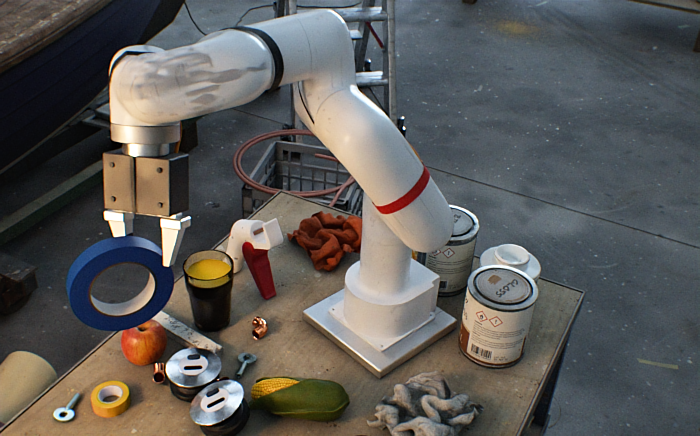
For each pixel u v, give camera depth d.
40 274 2.580
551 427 2.139
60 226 2.801
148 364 1.233
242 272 1.429
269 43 0.898
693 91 3.960
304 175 3.151
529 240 2.850
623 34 4.564
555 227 2.924
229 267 1.273
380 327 1.256
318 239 1.477
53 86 2.003
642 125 3.631
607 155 3.387
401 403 1.157
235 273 1.426
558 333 1.331
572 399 2.227
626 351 2.397
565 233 2.895
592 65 4.176
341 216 1.536
